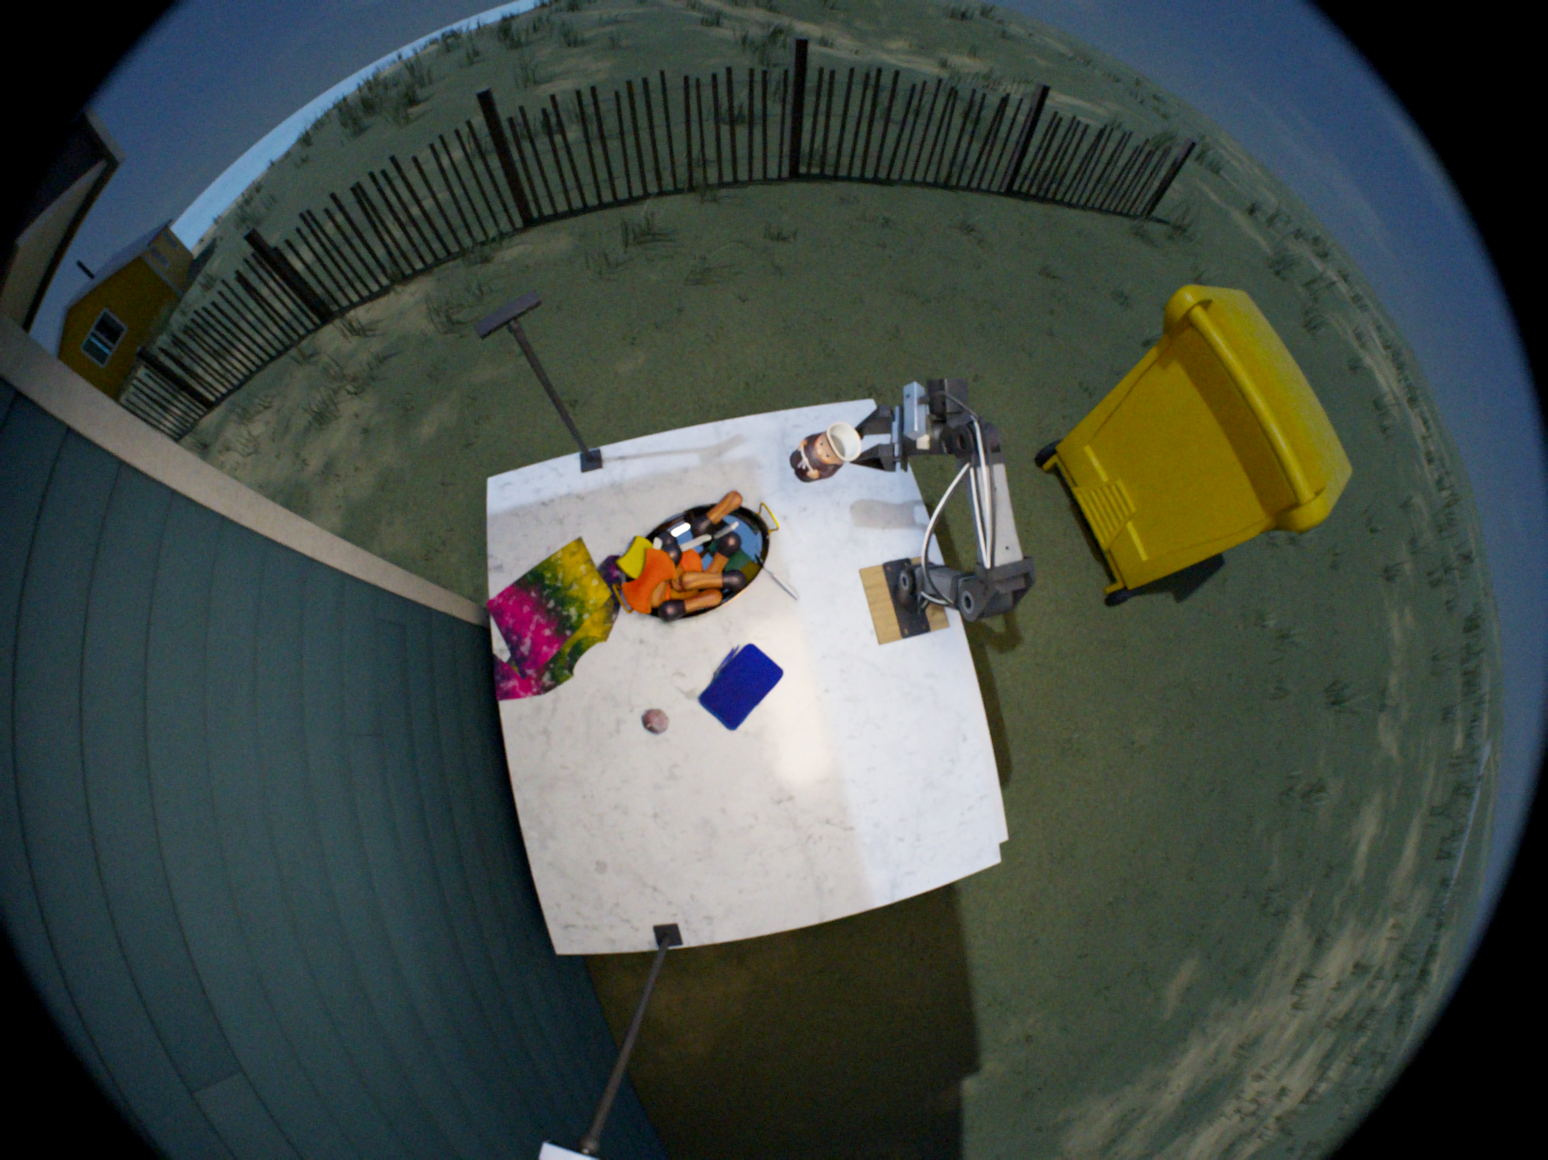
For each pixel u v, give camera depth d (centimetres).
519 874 126.9
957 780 96.3
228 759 40.8
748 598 107.9
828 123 208.4
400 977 58.3
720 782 97.2
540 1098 73.5
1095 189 237.5
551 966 120.1
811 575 109.2
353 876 60.6
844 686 102.5
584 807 95.4
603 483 115.8
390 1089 35.4
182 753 31.3
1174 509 126.6
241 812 39.9
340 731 71.7
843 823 94.5
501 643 105.2
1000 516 61.8
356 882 60.7
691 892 90.4
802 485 115.2
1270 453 76.8
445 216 210.5
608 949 86.0
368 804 73.7
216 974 19.3
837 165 245.4
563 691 102.3
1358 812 110.7
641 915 88.7
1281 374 68.2
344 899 55.5
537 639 104.3
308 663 67.1
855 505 113.8
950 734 99.2
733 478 115.8
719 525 112.3
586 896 89.6
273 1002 26.4
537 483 116.2
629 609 107.3
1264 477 81.9
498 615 106.6
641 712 101.2
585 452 111.4
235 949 25.6
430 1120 37.2
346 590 83.3
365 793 74.0
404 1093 37.5
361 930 55.6
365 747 78.6
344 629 80.6
